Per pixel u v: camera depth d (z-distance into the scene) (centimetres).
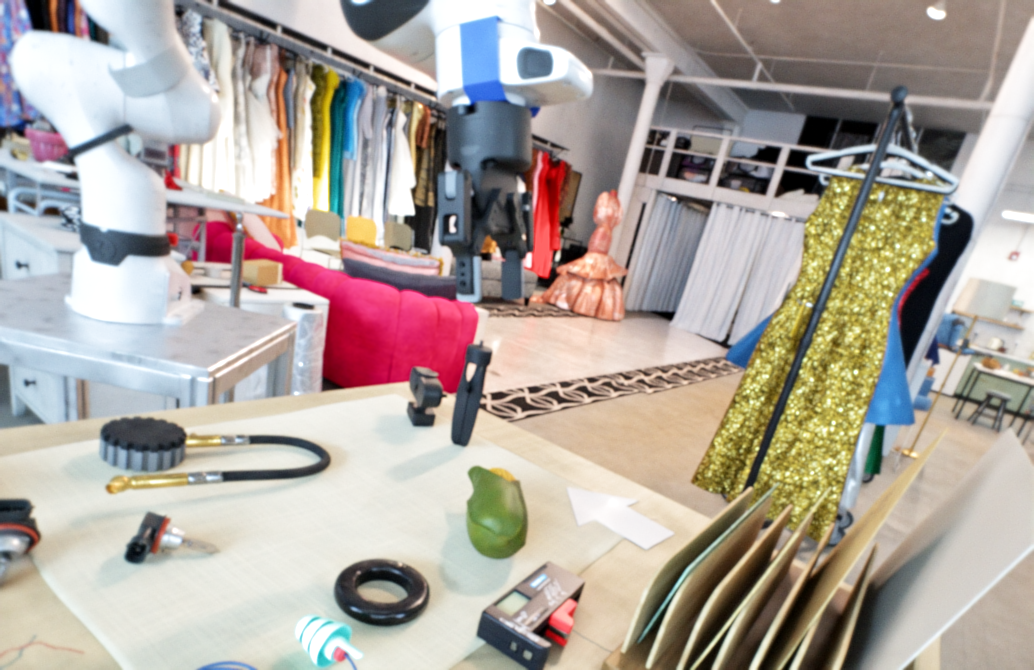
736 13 744.4
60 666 34.4
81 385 121.2
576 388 479.1
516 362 515.9
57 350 81.8
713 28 811.0
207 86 89.7
